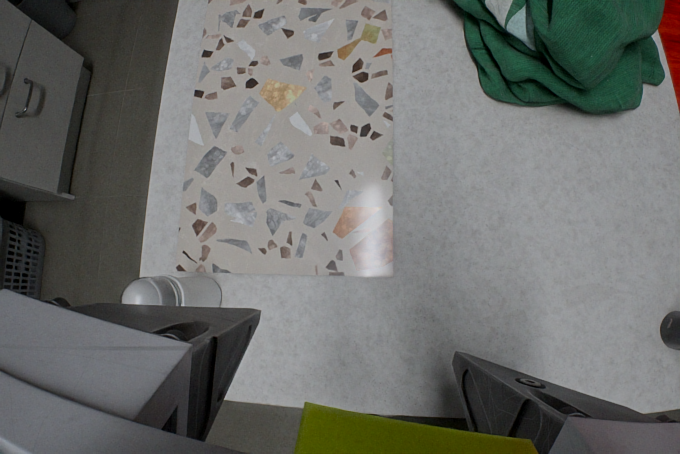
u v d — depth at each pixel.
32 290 1.264
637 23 0.244
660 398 0.280
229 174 0.377
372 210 0.347
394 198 0.349
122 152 1.351
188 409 0.067
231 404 1.125
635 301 0.299
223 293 0.359
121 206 1.310
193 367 0.066
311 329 0.340
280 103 0.382
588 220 0.318
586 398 0.085
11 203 1.410
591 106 0.307
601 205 0.318
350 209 0.351
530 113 0.343
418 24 0.377
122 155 1.349
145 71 1.403
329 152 0.364
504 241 0.327
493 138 0.344
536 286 0.316
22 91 1.080
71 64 1.282
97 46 1.476
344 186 0.356
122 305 0.085
